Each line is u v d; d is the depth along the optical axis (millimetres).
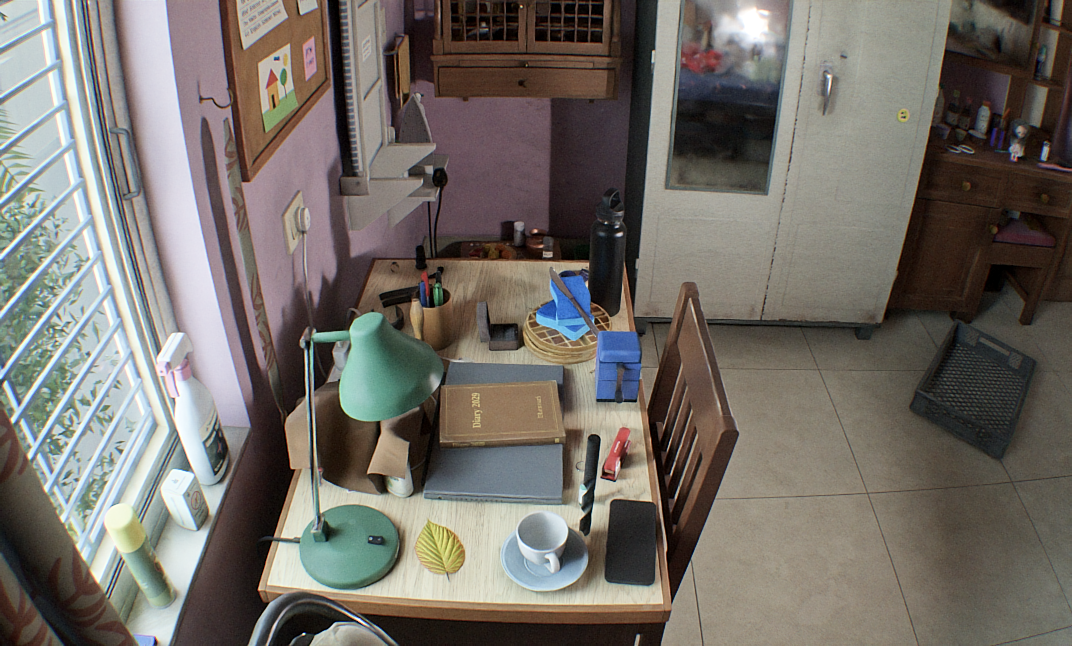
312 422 927
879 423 2328
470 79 2355
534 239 2891
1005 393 2448
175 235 995
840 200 2326
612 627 1089
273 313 1320
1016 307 2950
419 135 2276
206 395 1061
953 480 2100
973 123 2690
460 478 1179
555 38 2321
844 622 1711
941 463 2165
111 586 854
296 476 1195
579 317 1432
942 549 1879
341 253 1791
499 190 2960
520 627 1090
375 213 1835
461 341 1509
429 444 1242
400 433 1135
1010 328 2808
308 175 1492
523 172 2914
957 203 2485
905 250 2611
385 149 1976
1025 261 2637
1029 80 2415
